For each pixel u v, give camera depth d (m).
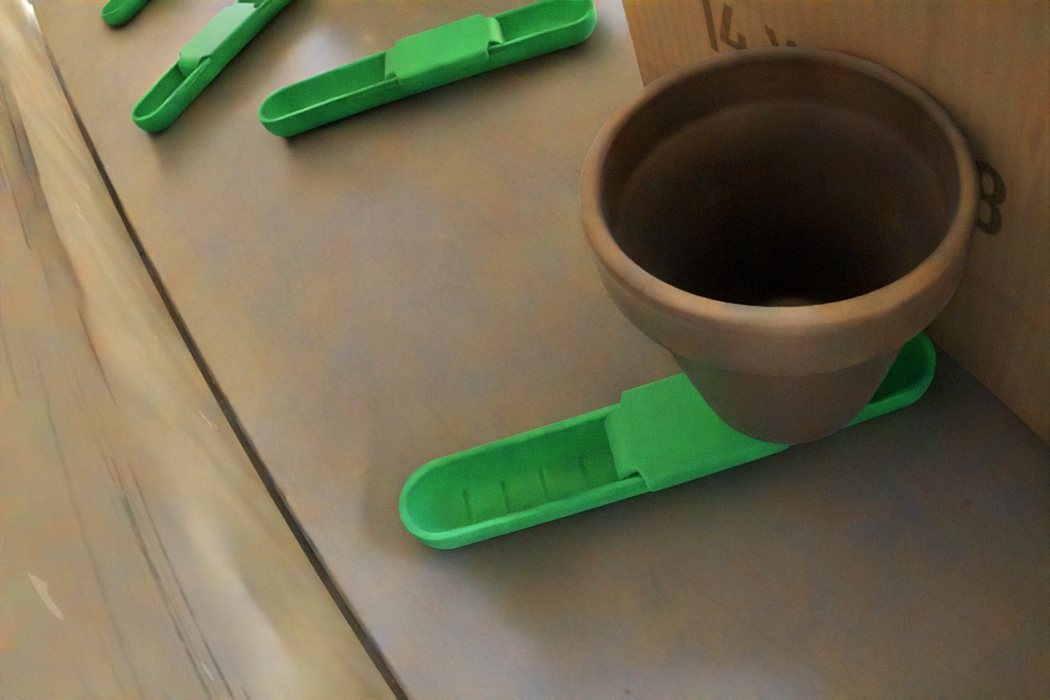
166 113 0.570
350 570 0.352
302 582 0.566
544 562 0.332
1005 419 0.308
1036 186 0.230
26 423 0.291
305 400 0.409
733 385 0.264
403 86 0.504
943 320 0.320
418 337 0.412
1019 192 0.239
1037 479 0.290
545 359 0.385
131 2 0.709
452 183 0.466
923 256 0.254
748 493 0.324
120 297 0.645
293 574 0.558
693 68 0.280
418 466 0.372
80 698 0.195
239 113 0.568
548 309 0.400
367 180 0.487
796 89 0.282
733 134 0.295
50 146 0.771
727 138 0.295
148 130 0.576
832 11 0.268
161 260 0.502
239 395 0.423
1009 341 0.286
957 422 0.314
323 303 0.442
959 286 0.297
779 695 0.278
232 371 0.434
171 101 0.571
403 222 0.459
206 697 0.277
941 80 0.242
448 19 0.561
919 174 0.259
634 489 0.320
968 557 0.284
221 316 0.459
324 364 0.419
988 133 0.237
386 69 0.506
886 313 0.213
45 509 0.259
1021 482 0.292
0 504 0.228
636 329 0.381
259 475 0.703
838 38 0.275
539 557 0.333
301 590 0.545
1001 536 0.284
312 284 0.452
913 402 0.324
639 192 0.286
